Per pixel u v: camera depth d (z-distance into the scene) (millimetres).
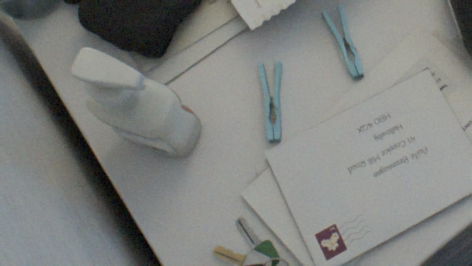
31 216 492
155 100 589
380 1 725
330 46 707
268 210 643
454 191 644
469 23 672
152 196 654
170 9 696
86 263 533
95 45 713
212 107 685
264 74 687
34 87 734
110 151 671
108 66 520
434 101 677
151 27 685
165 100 592
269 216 641
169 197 653
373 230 632
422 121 670
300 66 700
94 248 573
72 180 641
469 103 677
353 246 628
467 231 684
